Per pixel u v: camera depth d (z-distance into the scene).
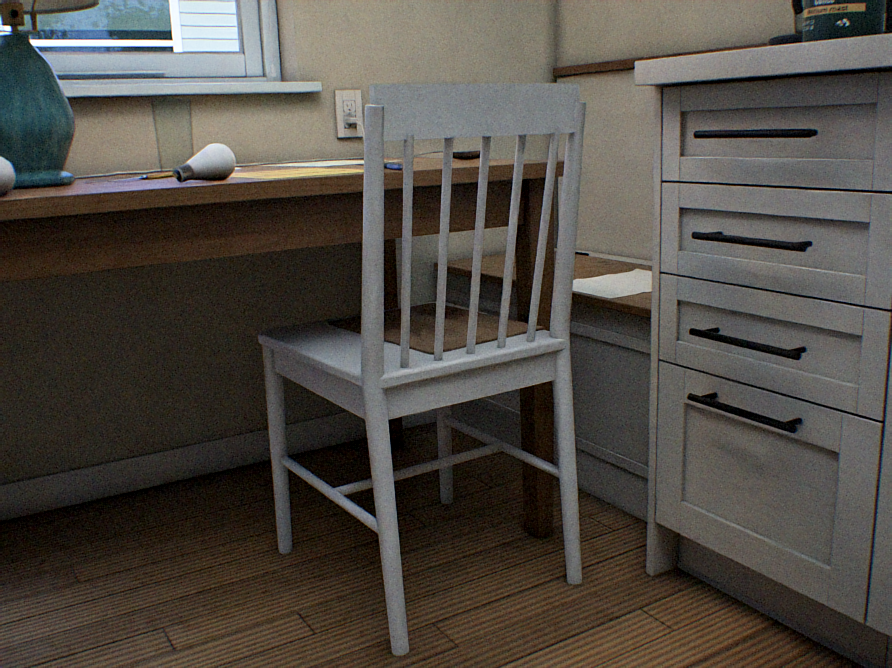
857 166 1.120
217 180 1.362
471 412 2.351
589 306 1.863
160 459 2.084
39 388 1.919
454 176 1.465
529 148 2.495
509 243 1.386
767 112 1.237
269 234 1.365
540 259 1.431
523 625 1.450
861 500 1.188
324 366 1.417
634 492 1.825
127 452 2.047
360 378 1.321
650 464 1.549
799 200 1.204
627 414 1.809
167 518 1.913
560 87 1.351
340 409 2.324
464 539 1.766
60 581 1.647
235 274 2.110
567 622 1.453
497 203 1.578
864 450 1.173
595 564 1.643
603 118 2.336
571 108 1.374
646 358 1.735
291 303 2.199
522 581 1.593
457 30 2.308
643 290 1.861
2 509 1.914
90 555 1.750
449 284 2.351
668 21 2.111
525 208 1.611
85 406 1.978
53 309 1.907
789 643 1.363
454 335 1.532
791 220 1.230
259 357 2.179
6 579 1.660
